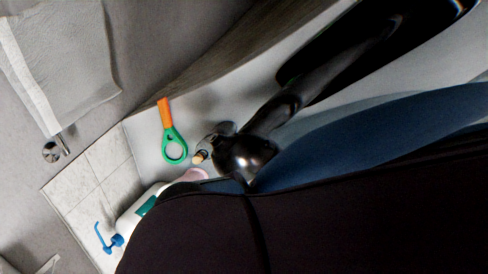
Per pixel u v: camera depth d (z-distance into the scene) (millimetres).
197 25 347
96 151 389
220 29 375
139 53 328
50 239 458
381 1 128
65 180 392
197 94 223
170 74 377
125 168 440
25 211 399
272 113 131
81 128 363
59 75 237
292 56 150
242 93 186
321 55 137
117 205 483
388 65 139
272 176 53
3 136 314
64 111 270
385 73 140
